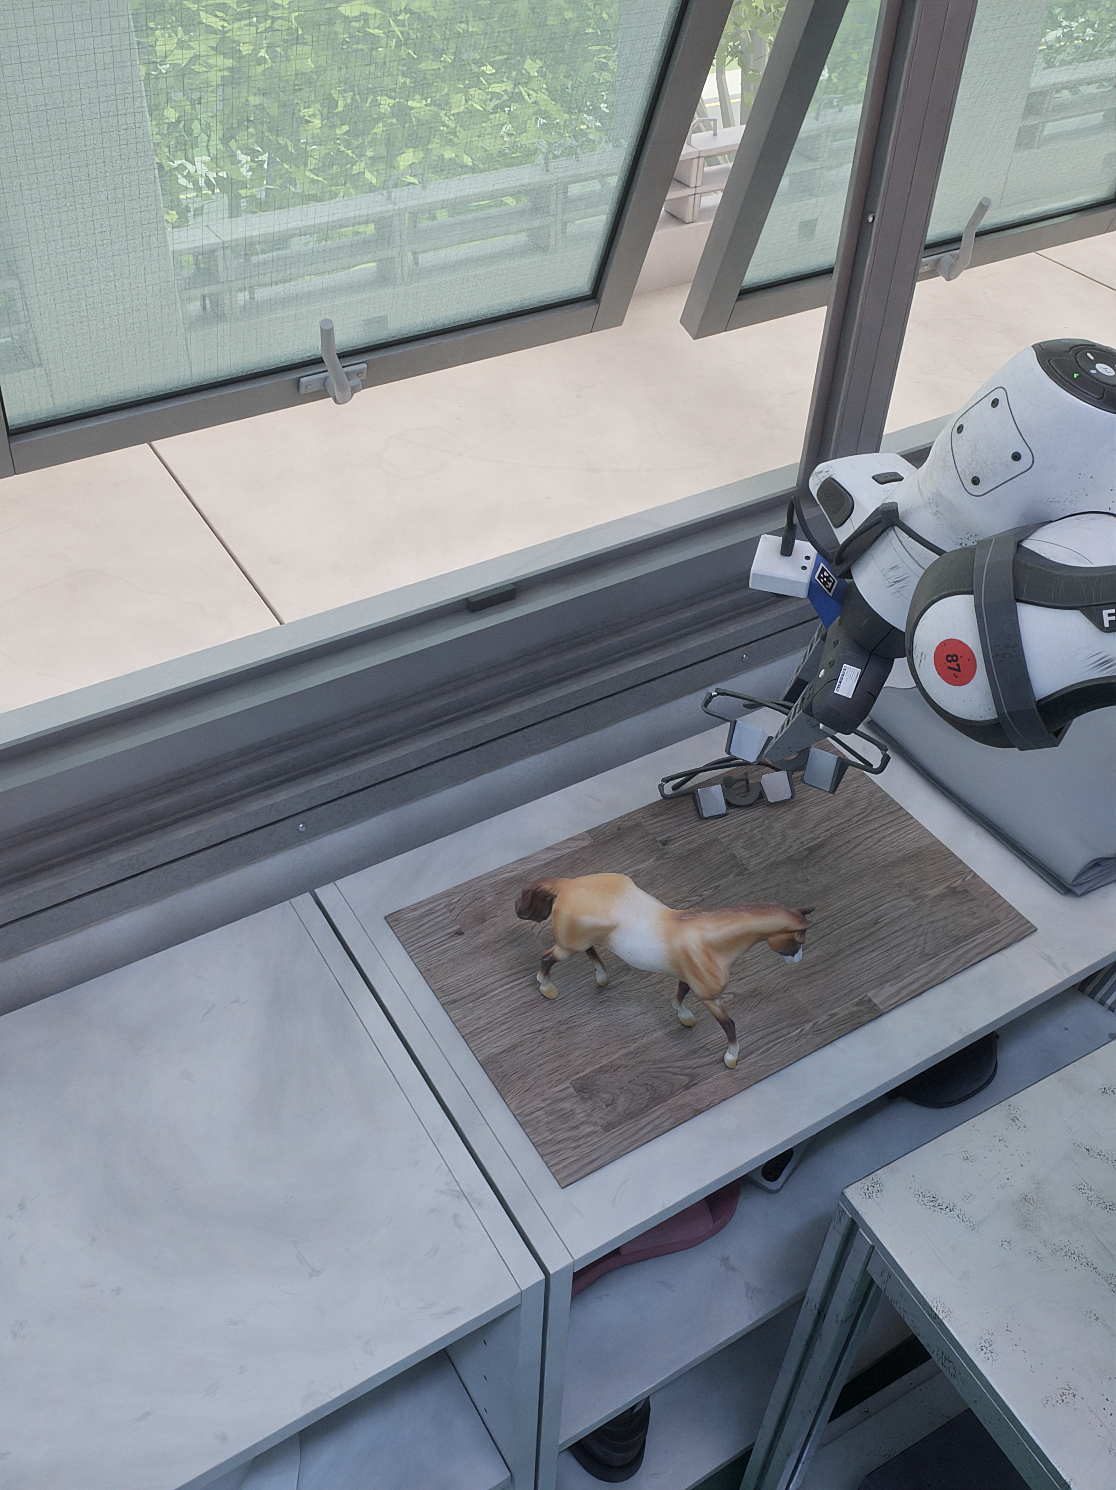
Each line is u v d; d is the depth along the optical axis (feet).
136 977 3.356
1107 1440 2.756
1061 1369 2.862
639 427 7.475
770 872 3.662
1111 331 8.553
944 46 3.306
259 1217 2.885
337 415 7.495
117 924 3.393
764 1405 4.736
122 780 3.261
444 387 7.774
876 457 2.669
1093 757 3.885
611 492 6.954
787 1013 3.310
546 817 3.812
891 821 3.820
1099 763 3.859
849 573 2.616
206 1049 3.202
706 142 8.541
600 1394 3.688
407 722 3.594
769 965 3.421
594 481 7.032
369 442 7.280
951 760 3.875
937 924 3.537
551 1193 2.943
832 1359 3.571
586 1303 3.878
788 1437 3.962
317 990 3.339
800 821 3.812
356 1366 2.655
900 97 3.332
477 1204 2.919
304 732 3.485
